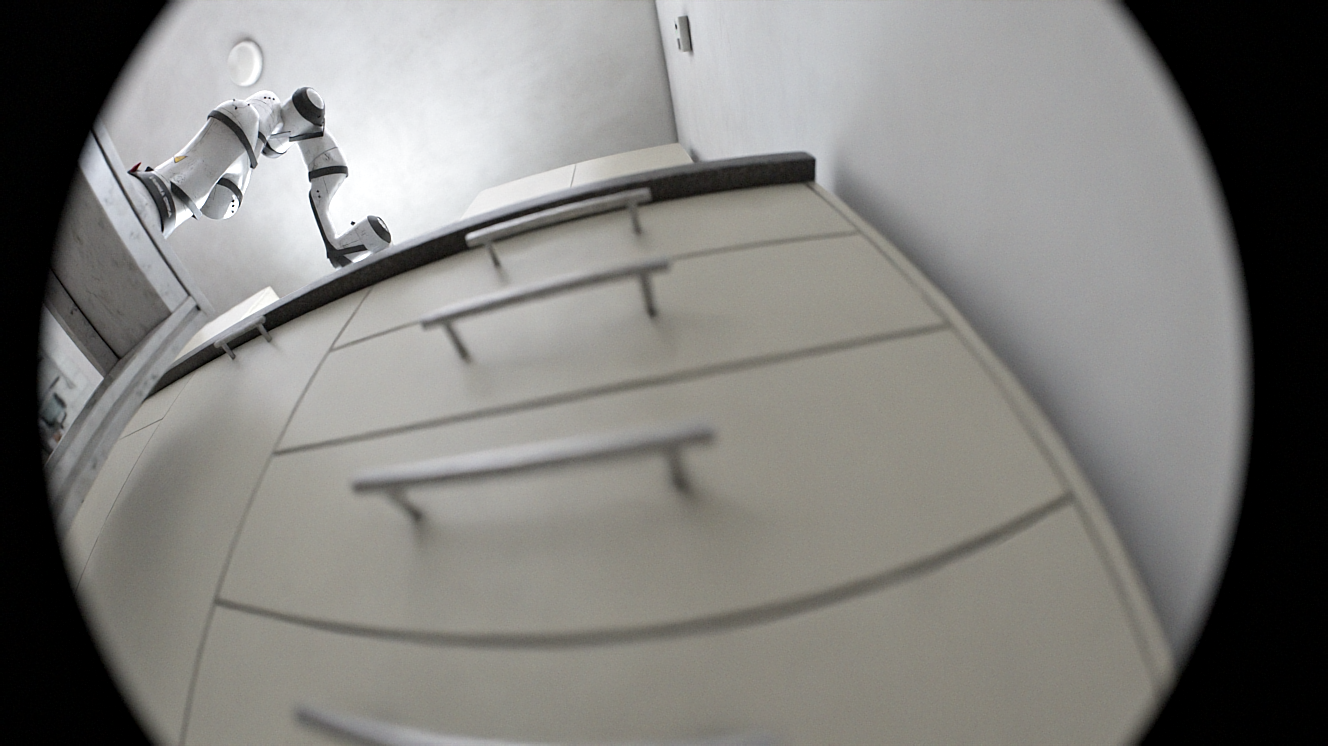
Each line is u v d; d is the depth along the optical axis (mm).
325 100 1348
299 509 229
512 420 255
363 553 199
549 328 316
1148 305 108
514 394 271
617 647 152
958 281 285
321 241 1893
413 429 272
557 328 314
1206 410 75
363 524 214
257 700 128
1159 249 93
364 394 308
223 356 503
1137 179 94
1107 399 146
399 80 1394
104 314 254
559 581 177
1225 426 63
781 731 116
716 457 210
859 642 133
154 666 127
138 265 210
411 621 168
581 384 266
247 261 1835
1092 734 64
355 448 263
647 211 444
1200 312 74
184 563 200
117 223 174
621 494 205
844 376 231
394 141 1606
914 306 262
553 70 1510
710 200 440
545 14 1311
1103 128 103
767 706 124
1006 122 175
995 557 137
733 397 236
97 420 158
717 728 122
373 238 884
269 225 1723
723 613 155
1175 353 93
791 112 527
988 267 243
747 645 143
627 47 1467
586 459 174
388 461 248
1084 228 142
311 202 775
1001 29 139
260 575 191
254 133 428
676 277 334
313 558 199
